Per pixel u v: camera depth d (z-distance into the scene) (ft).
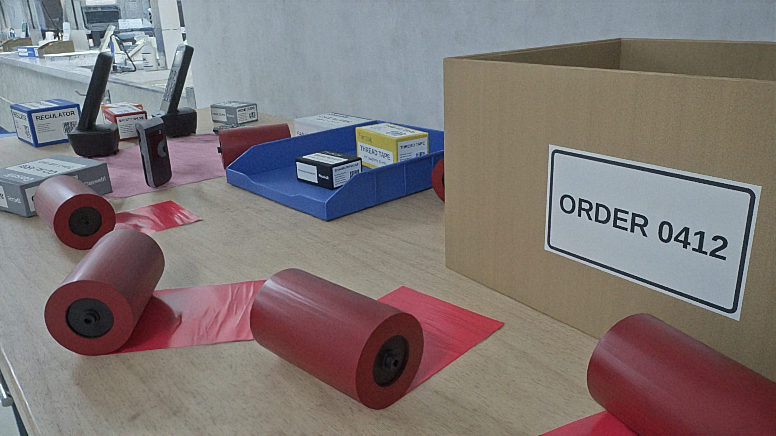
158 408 1.324
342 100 4.176
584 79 1.372
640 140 1.293
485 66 1.611
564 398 1.298
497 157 1.651
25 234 2.421
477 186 1.743
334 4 3.985
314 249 2.146
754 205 1.132
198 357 1.512
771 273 1.136
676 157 1.236
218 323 1.669
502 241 1.710
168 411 1.313
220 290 1.864
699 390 1.001
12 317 1.755
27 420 1.319
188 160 3.481
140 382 1.420
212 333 1.619
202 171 3.232
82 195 2.180
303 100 4.560
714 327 1.252
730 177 1.157
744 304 1.190
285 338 1.342
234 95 5.421
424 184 2.733
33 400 1.371
